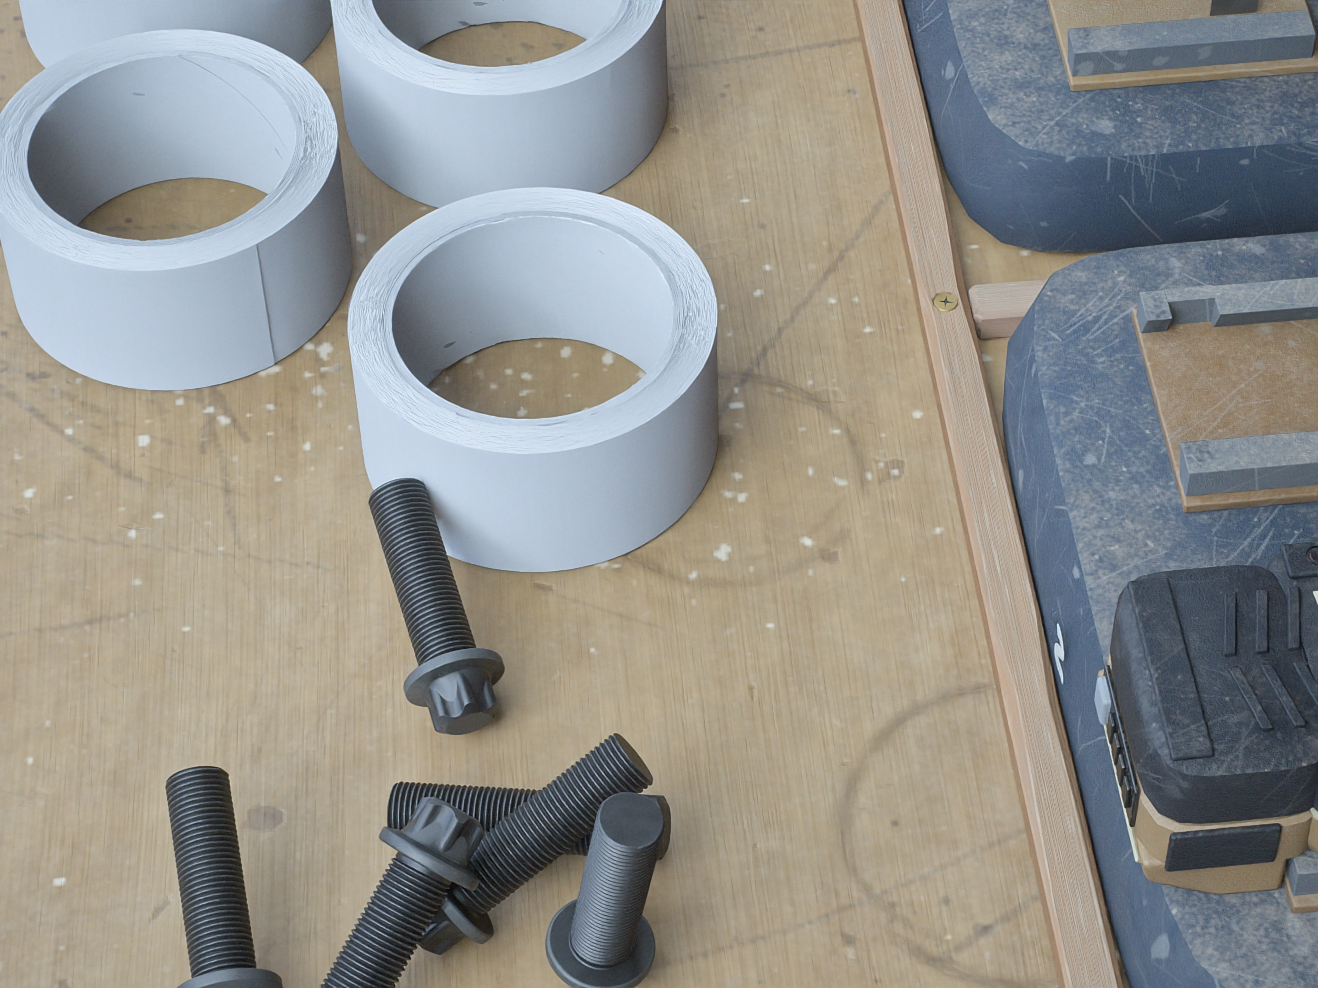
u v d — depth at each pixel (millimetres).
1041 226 966
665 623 891
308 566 906
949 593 896
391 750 865
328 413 943
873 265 978
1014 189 962
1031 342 905
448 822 793
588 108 971
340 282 967
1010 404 912
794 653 884
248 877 839
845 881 836
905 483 922
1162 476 870
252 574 904
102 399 948
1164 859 769
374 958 790
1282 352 894
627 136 993
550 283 943
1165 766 747
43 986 819
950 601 895
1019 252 981
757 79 1033
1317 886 777
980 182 970
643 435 875
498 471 872
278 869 841
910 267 970
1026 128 958
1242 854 765
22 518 919
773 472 926
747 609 894
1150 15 984
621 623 891
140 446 936
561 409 943
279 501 921
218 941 798
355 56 974
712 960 821
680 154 1011
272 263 928
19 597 900
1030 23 988
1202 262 921
